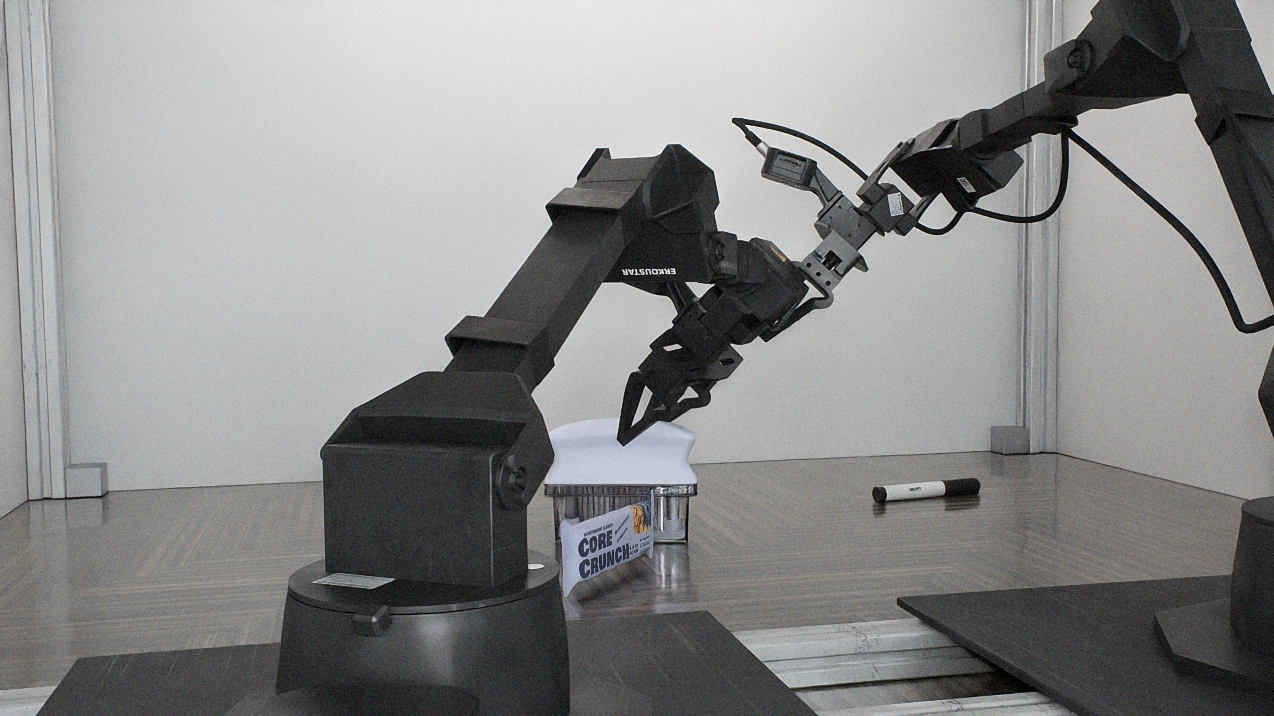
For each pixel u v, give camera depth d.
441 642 0.510
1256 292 1.346
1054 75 0.858
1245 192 0.734
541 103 1.584
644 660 0.698
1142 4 0.803
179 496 1.458
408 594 0.529
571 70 1.590
